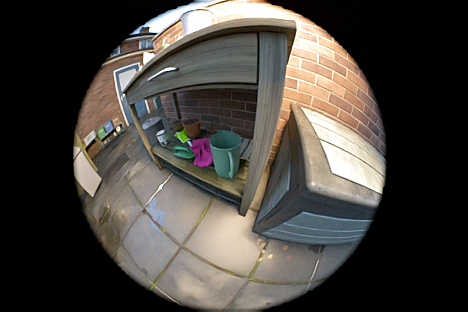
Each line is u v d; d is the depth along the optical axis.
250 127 0.789
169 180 0.809
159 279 0.186
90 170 0.450
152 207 0.601
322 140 0.184
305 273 0.205
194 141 0.735
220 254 0.412
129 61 1.104
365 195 0.058
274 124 0.176
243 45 0.101
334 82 0.277
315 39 0.151
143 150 1.153
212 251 0.425
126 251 0.242
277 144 0.769
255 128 0.200
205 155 0.599
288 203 0.183
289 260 0.327
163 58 0.153
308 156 0.147
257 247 0.437
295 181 0.191
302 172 0.142
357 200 0.065
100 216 0.319
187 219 0.574
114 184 0.682
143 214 0.538
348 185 0.088
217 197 0.709
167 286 0.160
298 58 0.316
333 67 0.215
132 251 0.271
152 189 0.724
